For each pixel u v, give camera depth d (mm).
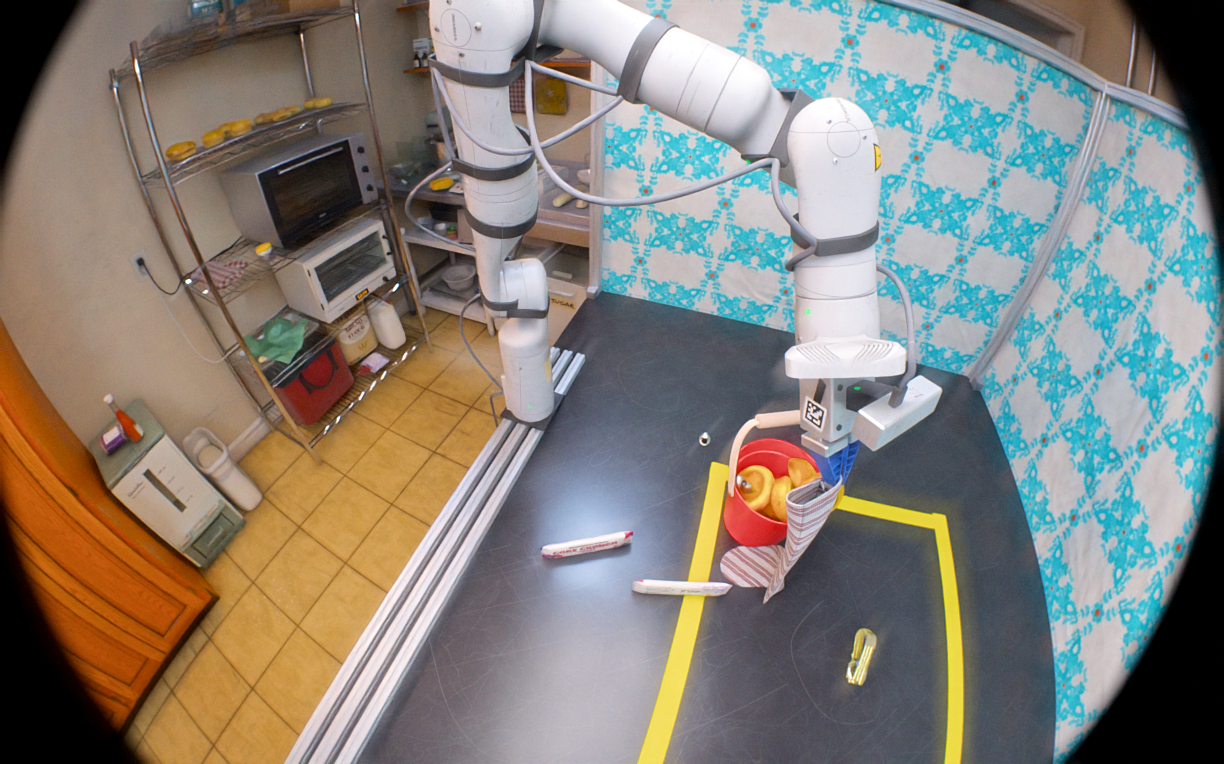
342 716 391
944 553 594
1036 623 444
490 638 522
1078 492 489
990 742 315
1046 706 317
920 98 665
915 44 607
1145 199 373
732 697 459
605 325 1113
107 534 660
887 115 714
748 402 902
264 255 1260
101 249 885
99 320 926
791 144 276
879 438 268
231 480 1332
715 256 1058
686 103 290
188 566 1099
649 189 1011
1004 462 735
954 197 746
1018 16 1303
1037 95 537
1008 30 481
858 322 298
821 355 284
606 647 520
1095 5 659
